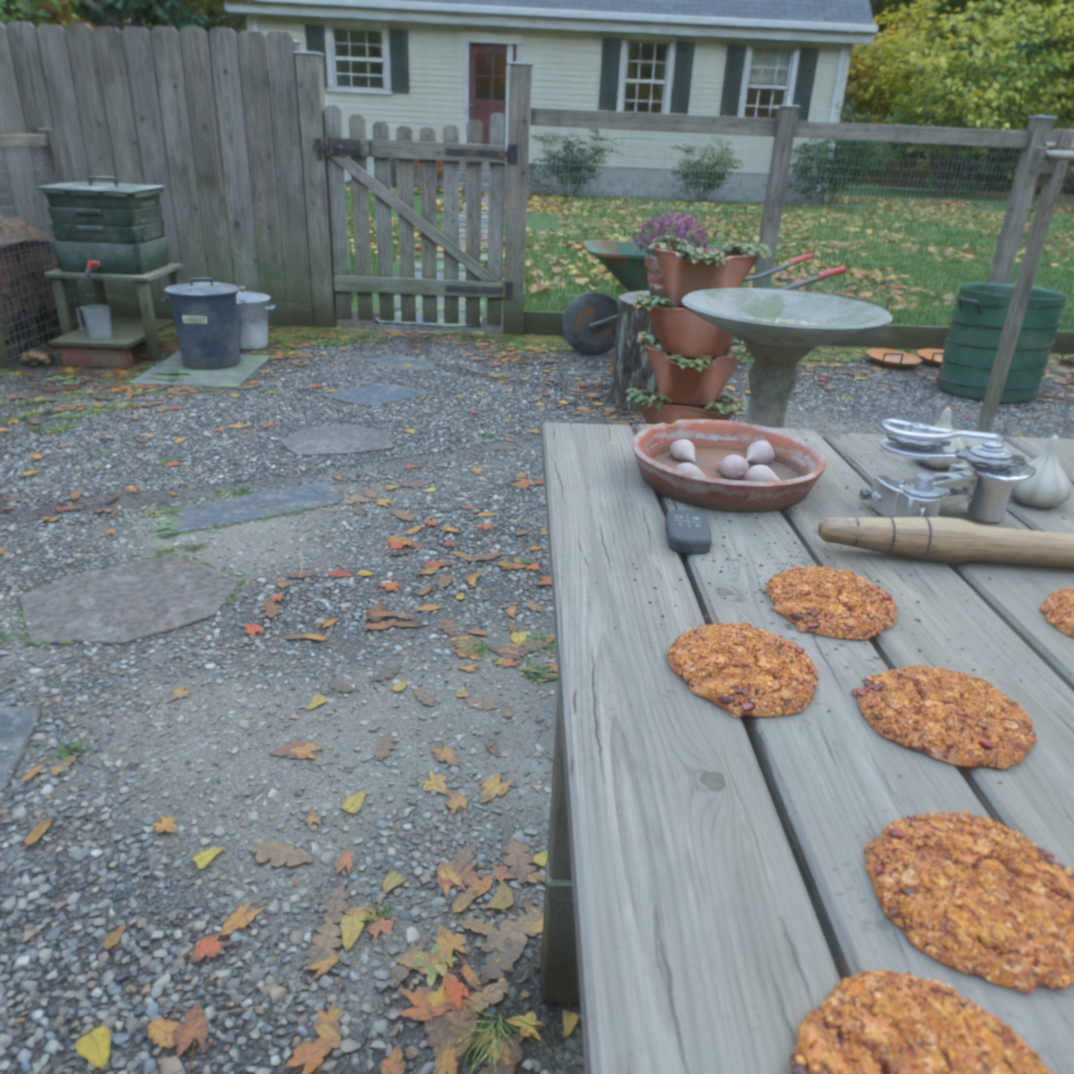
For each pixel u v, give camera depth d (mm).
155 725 1697
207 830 1451
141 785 1550
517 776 1609
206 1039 1129
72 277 4041
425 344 4803
